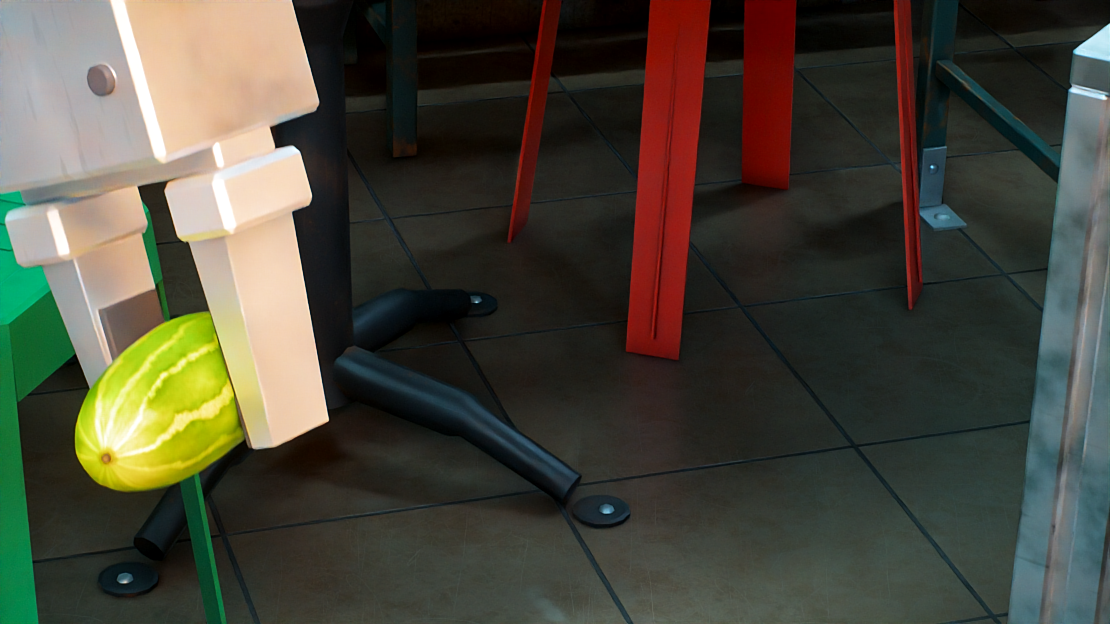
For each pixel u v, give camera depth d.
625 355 2.722
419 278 2.865
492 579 2.348
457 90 3.328
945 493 2.497
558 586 2.341
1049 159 2.741
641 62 3.426
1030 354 2.746
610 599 2.325
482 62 3.412
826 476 2.519
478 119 3.249
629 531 2.424
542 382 2.668
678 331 2.705
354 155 3.146
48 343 1.833
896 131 3.249
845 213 3.037
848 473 2.525
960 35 3.538
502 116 3.259
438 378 2.670
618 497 2.476
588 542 2.406
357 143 3.177
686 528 2.431
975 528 2.443
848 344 2.756
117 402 0.524
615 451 2.551
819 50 3.478
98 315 0.555
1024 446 2.578
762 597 2.334
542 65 2.866
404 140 3.134
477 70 3.388
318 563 2.364
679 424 2.600
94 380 0.560
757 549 2.403
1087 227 1.073
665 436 2.578
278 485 2.480
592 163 3.142
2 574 1.837
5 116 0.531
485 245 2.941
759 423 2.605
